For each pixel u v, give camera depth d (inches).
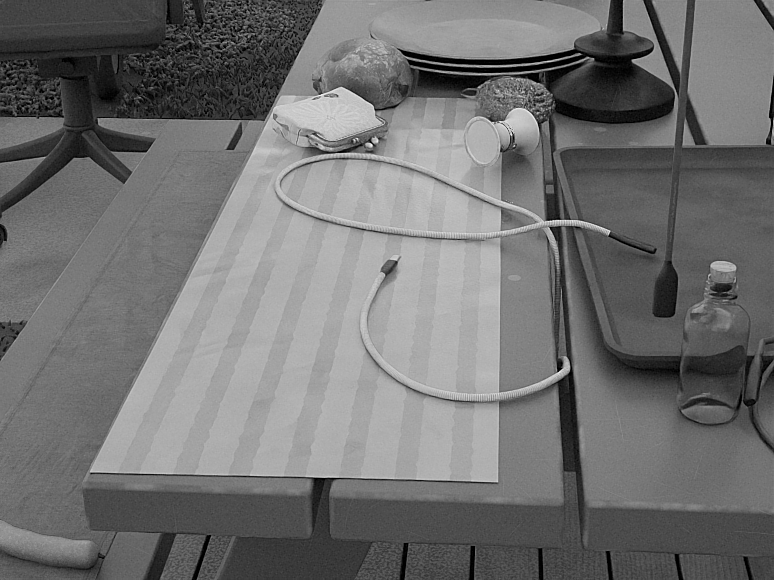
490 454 31.71
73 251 111.88
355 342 36.77
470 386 34.58
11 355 60.33
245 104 146.49
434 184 47.30
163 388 34.68
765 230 43.27
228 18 179.40
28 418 55.36
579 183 47.15
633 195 46.09
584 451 31.86
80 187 124.92
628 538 30.30
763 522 29.82
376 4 70.58
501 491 30.39
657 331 37.12
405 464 31.37
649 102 53.15
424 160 49.48
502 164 49.10
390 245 42.63
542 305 38.77
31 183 115.13
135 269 68.30
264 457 31.71
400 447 32.03
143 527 31.27
